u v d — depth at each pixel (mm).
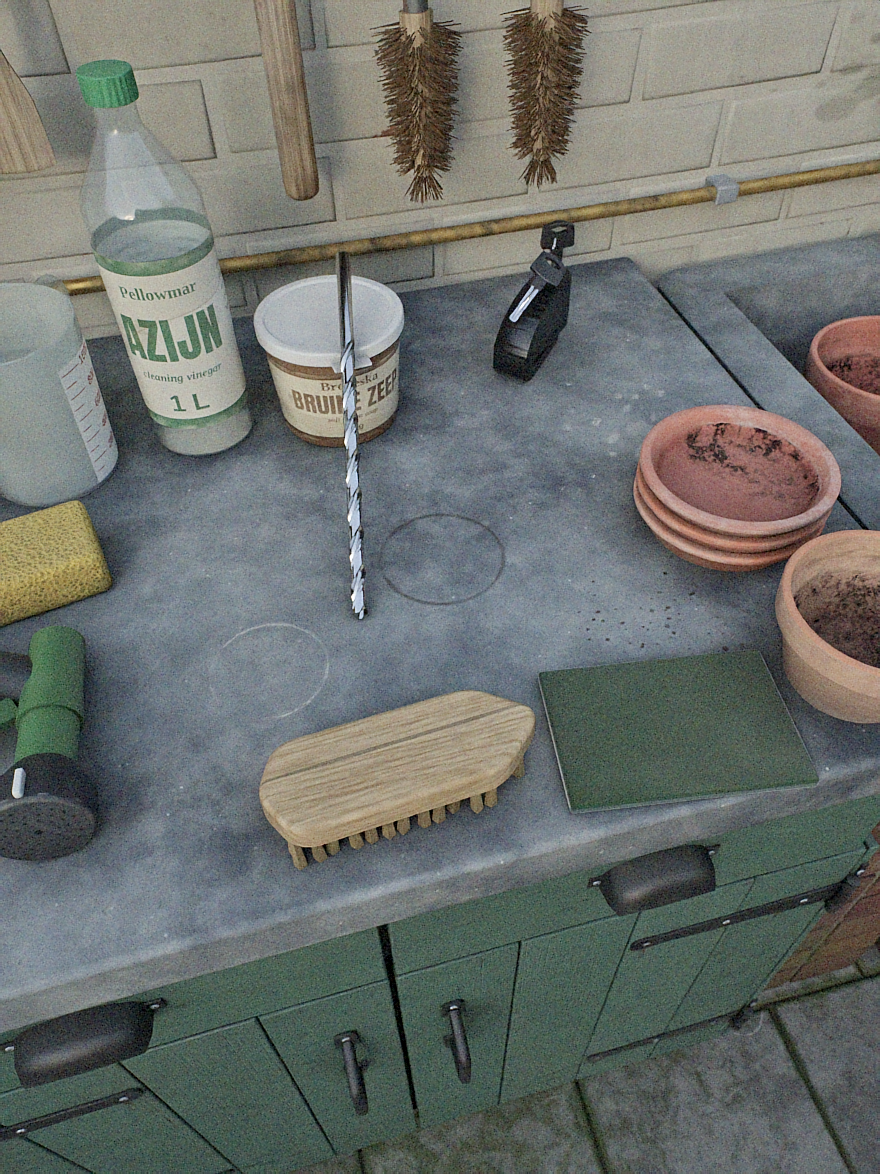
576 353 823
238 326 870
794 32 834
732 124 883
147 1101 711
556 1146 1142
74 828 477
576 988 803
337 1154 1142
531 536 659
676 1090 1181
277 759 476
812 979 1271
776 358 843
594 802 499
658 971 832
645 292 894
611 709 541
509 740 480
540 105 729
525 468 713
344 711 555
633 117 852
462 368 812
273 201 820
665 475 646
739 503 624
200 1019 611
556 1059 992
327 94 766
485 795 501
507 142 836
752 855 660
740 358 845
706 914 739
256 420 765
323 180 818
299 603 619
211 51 722
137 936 463
